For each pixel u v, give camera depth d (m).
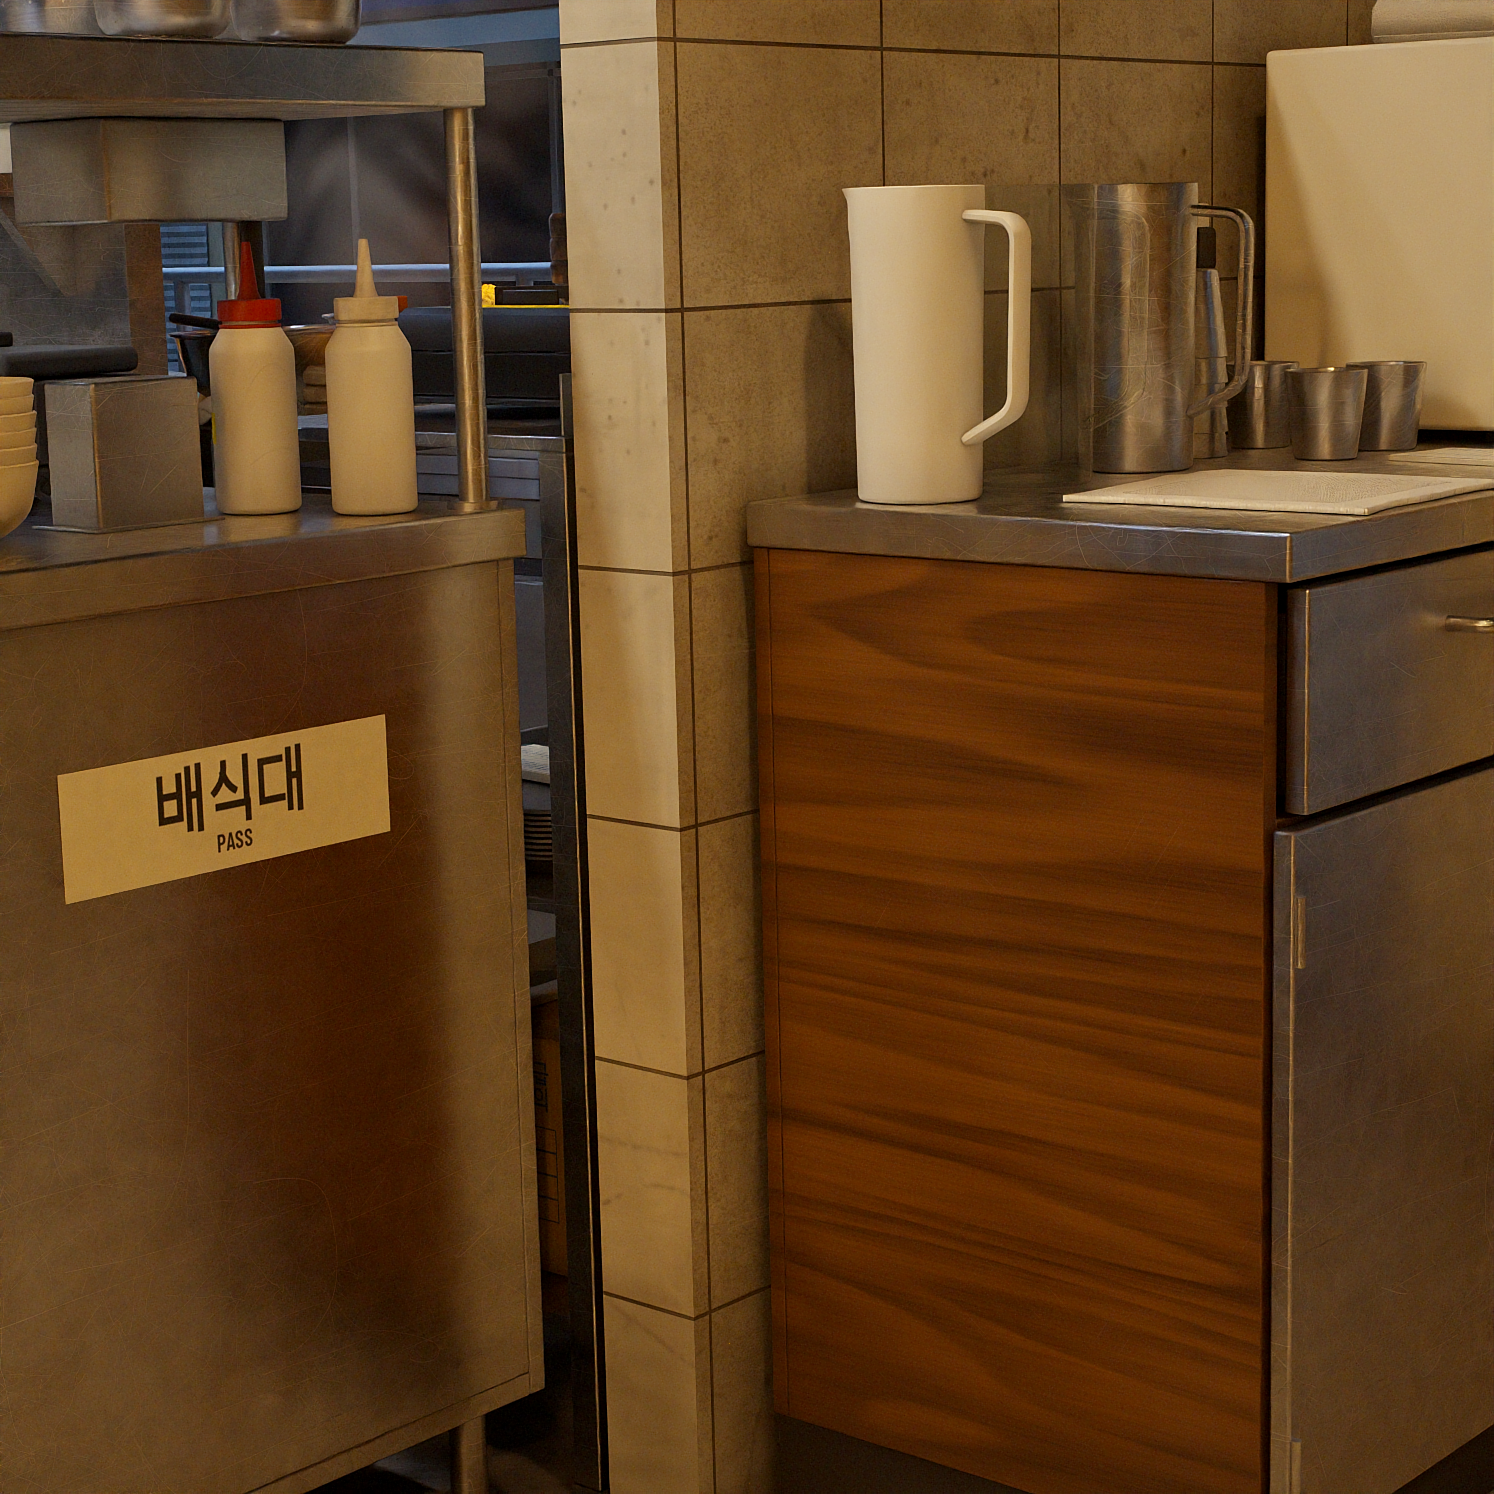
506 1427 2.670
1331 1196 2.122
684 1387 2.391
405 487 2.271
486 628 2.312
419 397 2.652
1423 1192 2.230
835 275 2.383
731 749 2.342
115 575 2.023
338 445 2.262
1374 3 2.986
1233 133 2.810
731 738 2.340
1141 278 2.436
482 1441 2.442
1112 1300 2.190
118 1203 2.091
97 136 2.236
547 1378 2.781
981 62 2.503
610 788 2.347
